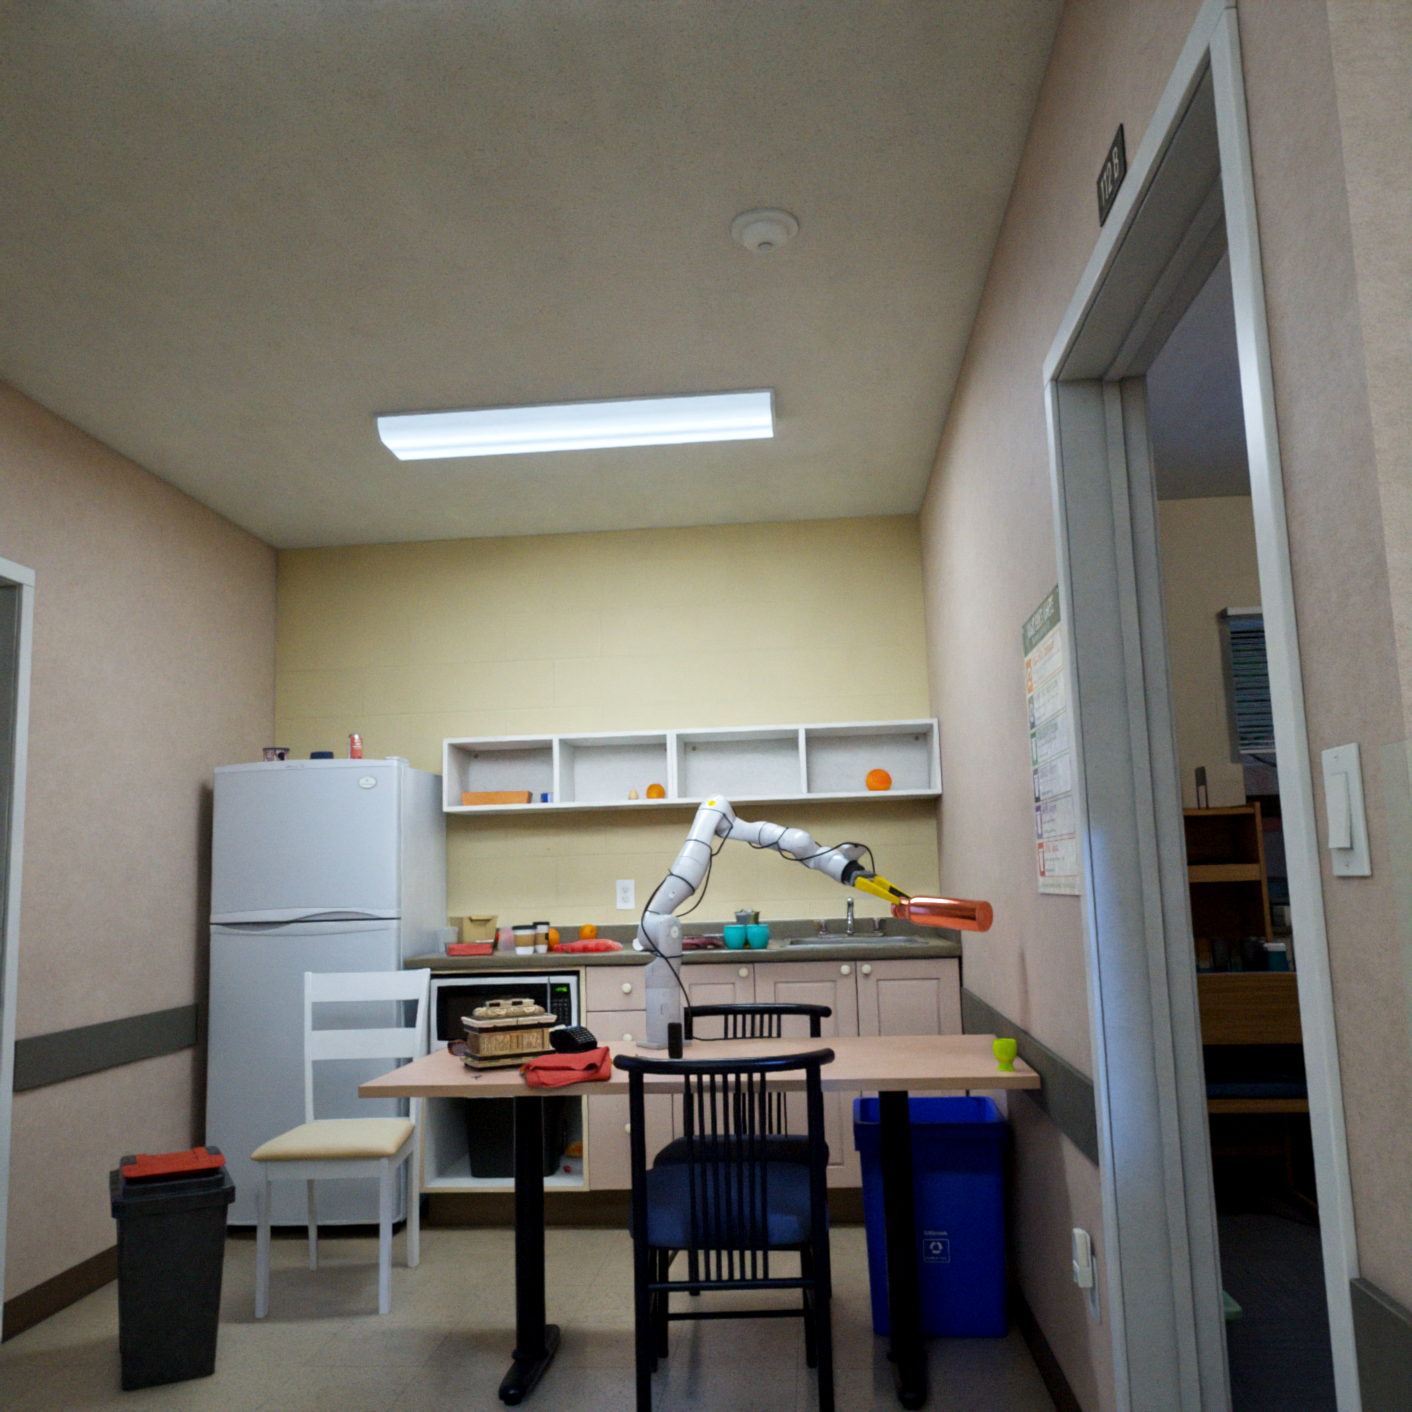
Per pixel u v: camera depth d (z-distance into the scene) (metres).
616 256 2.865
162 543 4.270
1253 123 1.262
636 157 2.477
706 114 2.345
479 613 5.091
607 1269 3.739
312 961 4.267
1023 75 2.259
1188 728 4.768
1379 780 1.044
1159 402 3.865
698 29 2.111
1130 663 2.160
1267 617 1.243
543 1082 2.679
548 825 4.948
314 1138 3.513
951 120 2.387
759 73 2.231
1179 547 4.863
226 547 4.744
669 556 5.049
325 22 2.066
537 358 3.404
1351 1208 1.130
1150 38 1.600
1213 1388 2.007
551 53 2.160
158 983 4.124
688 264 2.912
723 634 4.985
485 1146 4.312
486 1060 2.918
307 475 4.298
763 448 4.168
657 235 2.777
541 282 2.977
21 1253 3.368
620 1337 3.174
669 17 2.079
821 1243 2.558
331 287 2.970
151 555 4.194
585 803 4.629
